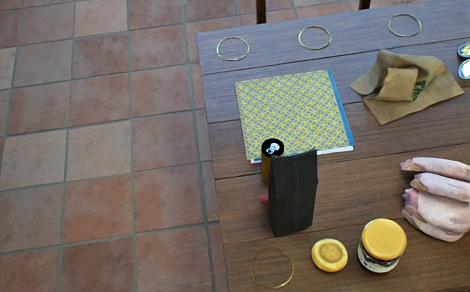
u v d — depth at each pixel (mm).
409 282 1116
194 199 2111
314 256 1120
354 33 1531
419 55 1469
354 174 1270
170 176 2178
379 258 1026
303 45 1513
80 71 2538
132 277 1945
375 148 1308
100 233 2053
